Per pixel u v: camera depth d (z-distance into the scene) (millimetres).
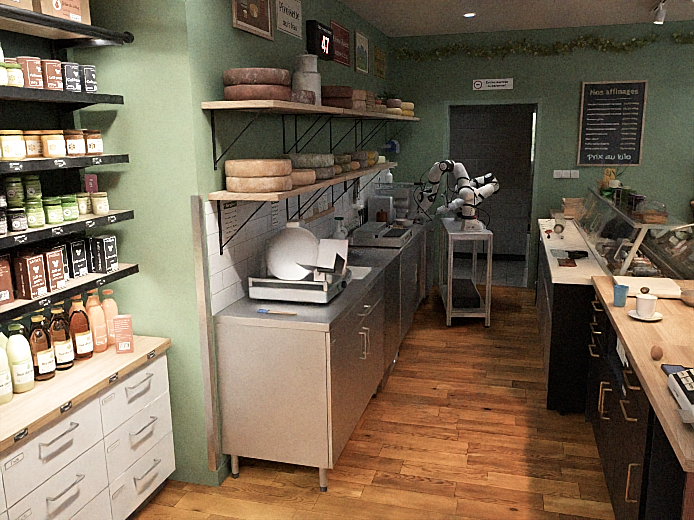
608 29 6029
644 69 6016
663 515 2144
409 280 4946
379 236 4657
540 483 3054
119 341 2702
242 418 3020
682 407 1826
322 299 3050
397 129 6805
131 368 2619
